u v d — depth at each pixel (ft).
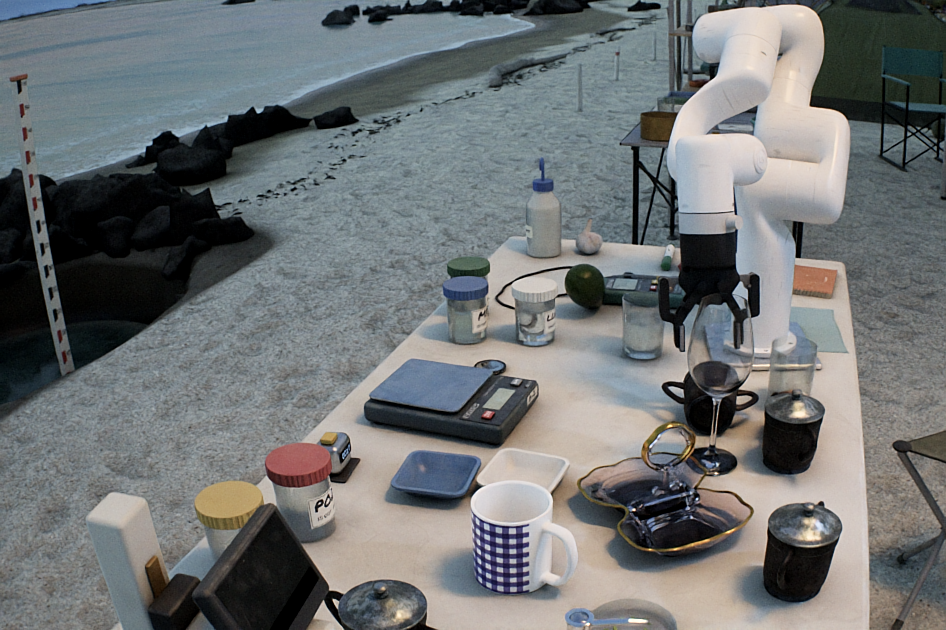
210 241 15.260
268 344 11.075
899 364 9.764
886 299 11.668
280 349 10.922
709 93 4.186
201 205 15.524
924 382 9.292
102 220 16.722
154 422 9.212
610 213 15.914
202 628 1.954
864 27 24.834
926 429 8.329
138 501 1.940
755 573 2.993
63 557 6.905
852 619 2.689
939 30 23.997
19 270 15.793
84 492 7.890
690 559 3.108
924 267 12.833
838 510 3.300
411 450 3.939
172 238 15.678
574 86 31.215
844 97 24.913
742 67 4.107
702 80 16.182
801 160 4.452
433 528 3.381
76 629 6.040
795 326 4.930
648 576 3.036
